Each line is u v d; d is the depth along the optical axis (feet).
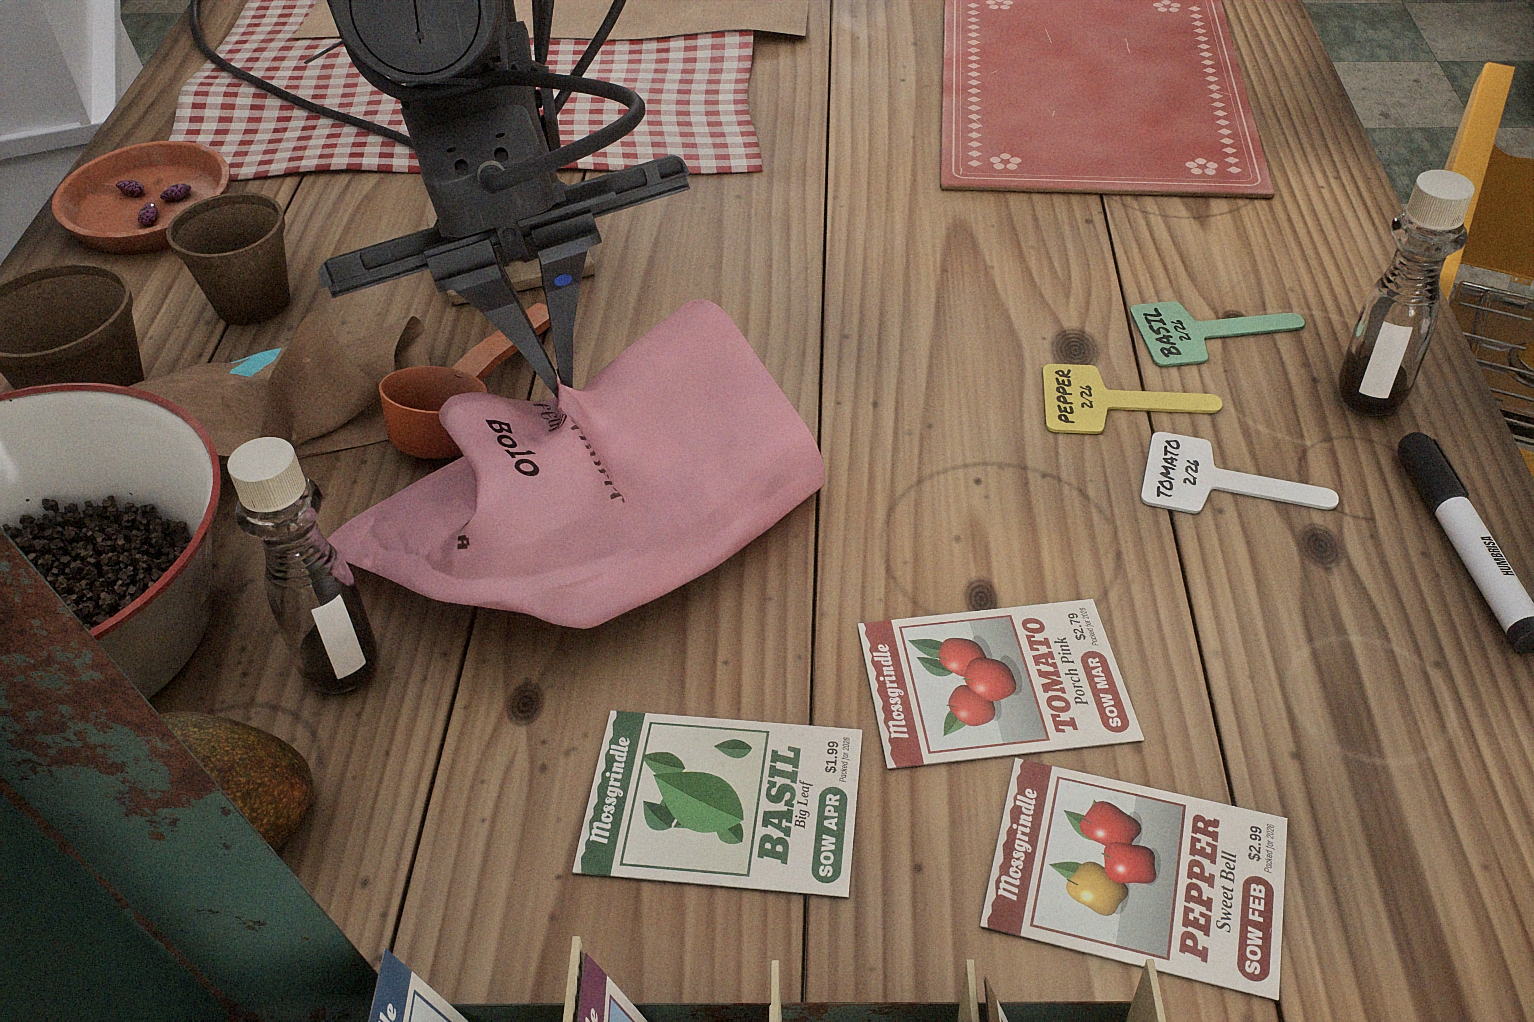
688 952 1.836
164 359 2.741
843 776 2.012
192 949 1.492
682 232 2.991
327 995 1.563
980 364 2.655
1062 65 3.409
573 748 2.068
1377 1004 1.758
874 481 2.442
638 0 3.741
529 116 1.855
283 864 1.371
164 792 1.283
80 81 5.348
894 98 3.357
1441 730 2.043
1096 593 2.247
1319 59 3.425
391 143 3.268
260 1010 1.577
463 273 2.050
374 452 2.534
